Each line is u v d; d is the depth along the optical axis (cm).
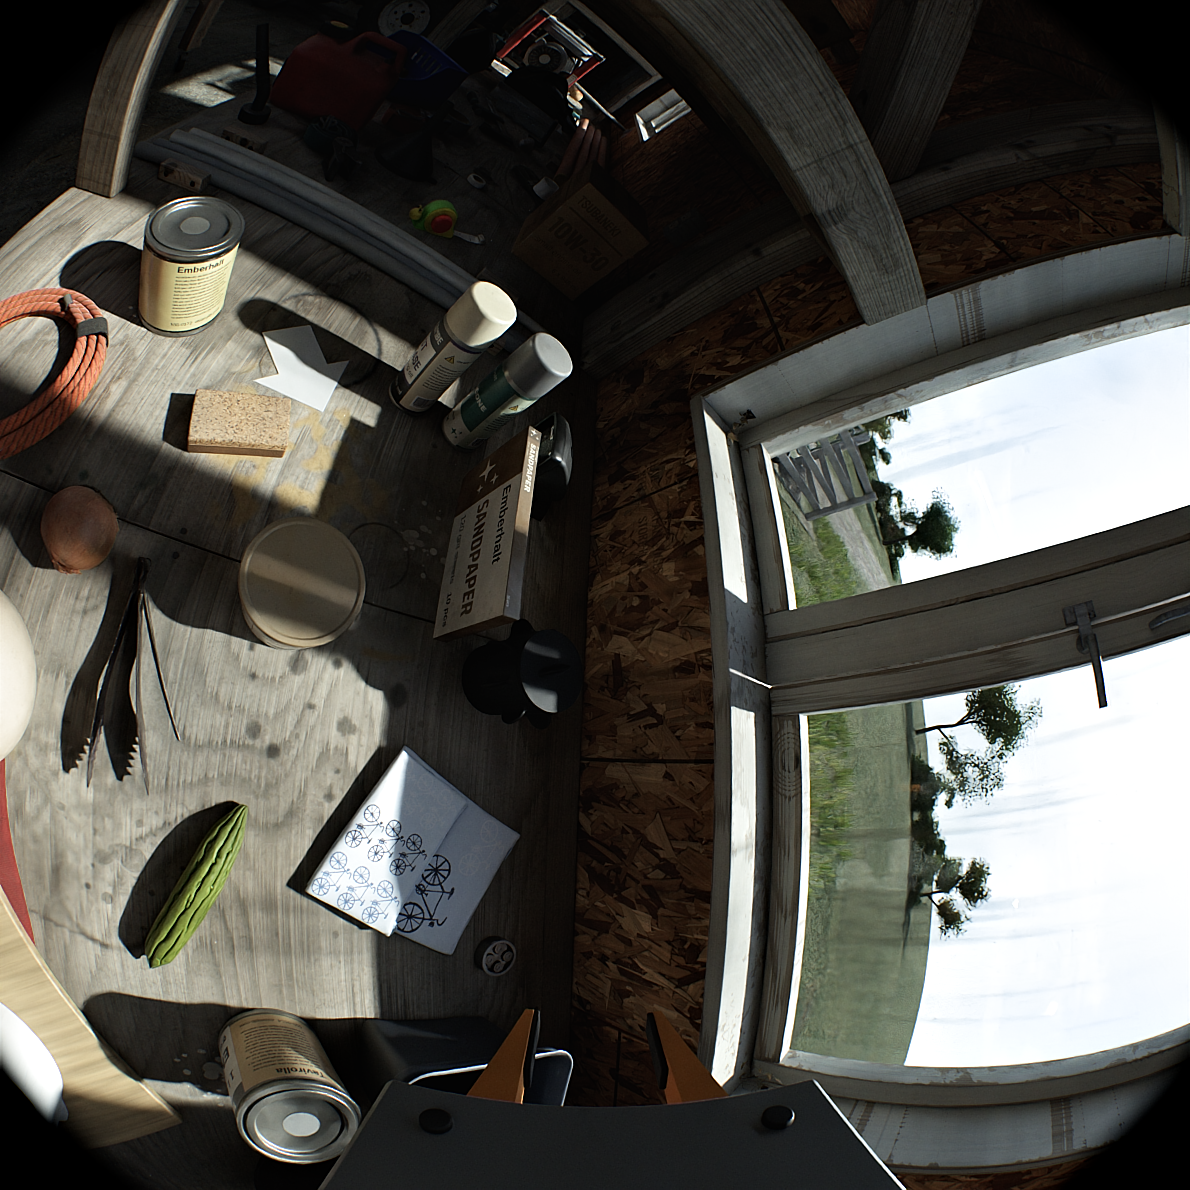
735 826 42.9
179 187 24.1
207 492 31.6
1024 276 29.8
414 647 46.5
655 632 59.3
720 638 50.6
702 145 99.0
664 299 71.4
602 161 135.9
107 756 20.3
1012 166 24.4
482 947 40.8
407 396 48.5
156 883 20.1
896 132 30.3
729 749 45.5
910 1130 15.7
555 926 50.1
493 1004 39.5
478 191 72.8
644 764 54.1
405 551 48.1
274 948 25.8
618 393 82.4
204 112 22.2
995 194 30.4
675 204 94.8
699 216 76.8
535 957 46.2
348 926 32.0
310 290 41.7
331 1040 24.9
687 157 102.6
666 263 75.3
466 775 47.4
